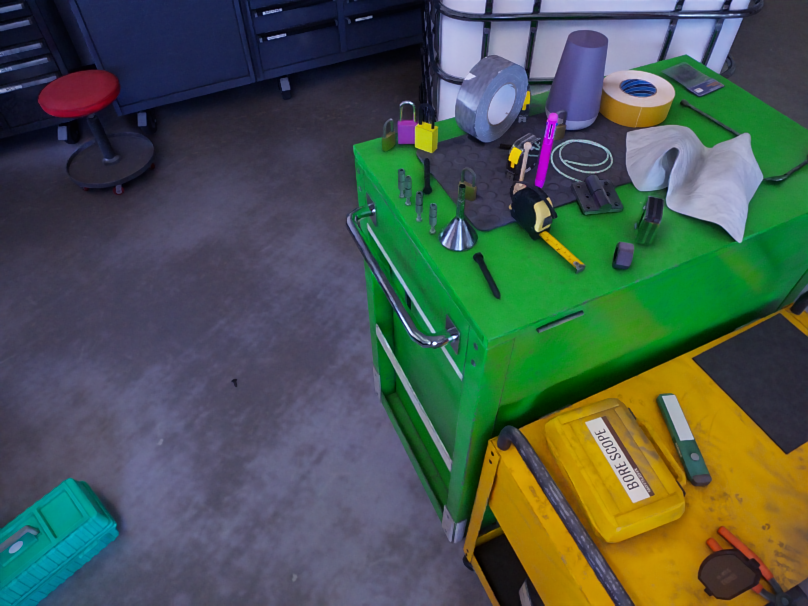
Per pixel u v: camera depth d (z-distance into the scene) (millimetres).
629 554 888
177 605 1550
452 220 906
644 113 1091
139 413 1939
